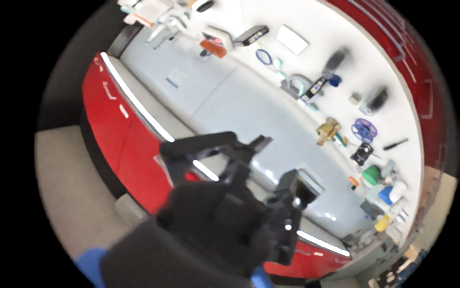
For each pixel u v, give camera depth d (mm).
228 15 210
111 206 838
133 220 755
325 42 149
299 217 95
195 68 592
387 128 184
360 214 736
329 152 645
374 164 359
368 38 68
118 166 411
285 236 81
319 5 67
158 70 600
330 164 660
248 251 55
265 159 683
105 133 377
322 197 713
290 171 137
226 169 91
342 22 75
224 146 88
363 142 325
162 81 618
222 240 52
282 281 1165
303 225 615
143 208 907
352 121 320
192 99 637
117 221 771
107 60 337
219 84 608
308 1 69
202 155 82
